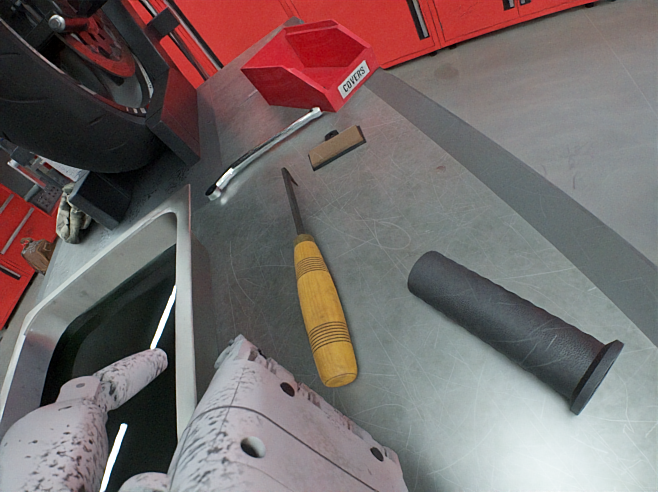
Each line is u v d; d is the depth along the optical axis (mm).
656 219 790
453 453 183
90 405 89
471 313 191
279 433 82
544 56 1309
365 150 372
